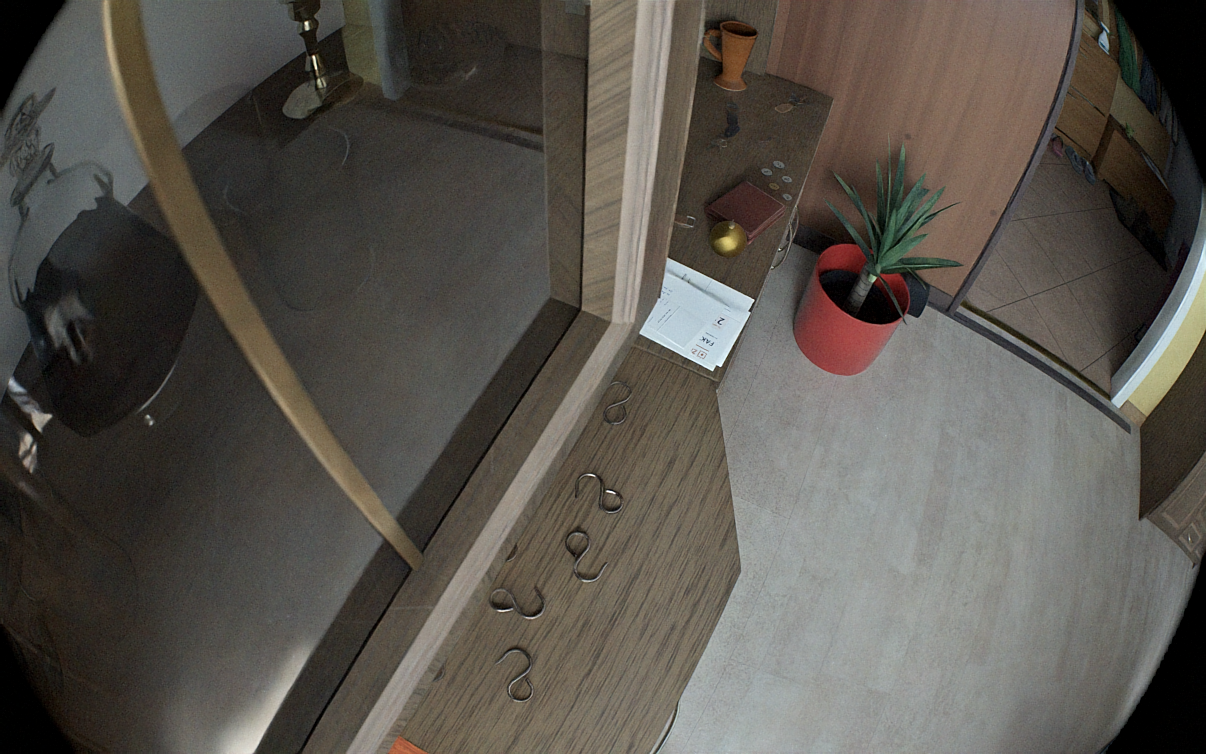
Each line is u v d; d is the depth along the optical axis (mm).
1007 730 899
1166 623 853
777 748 970
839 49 1160
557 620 650
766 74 1293
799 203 1583
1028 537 1189
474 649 627
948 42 975
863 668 1054
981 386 1438
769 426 1365
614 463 757
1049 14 702
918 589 1143
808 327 1406
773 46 1245
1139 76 1453
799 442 1344
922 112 1165
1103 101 1878
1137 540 1124
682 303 885
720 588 673
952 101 1091
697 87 1232
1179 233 1773
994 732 907
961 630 1078
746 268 937
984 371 1465
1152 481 1141
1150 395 1255
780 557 1198
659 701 599
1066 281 1709
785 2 1130
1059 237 1852
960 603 1115
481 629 640
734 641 1102
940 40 985
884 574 1168
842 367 1409
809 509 1256
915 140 1236
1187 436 924
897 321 1269
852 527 1231
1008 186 1158
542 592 668
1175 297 988
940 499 1261
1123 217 2053
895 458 1322
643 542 703
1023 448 1331
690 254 948
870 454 1328
